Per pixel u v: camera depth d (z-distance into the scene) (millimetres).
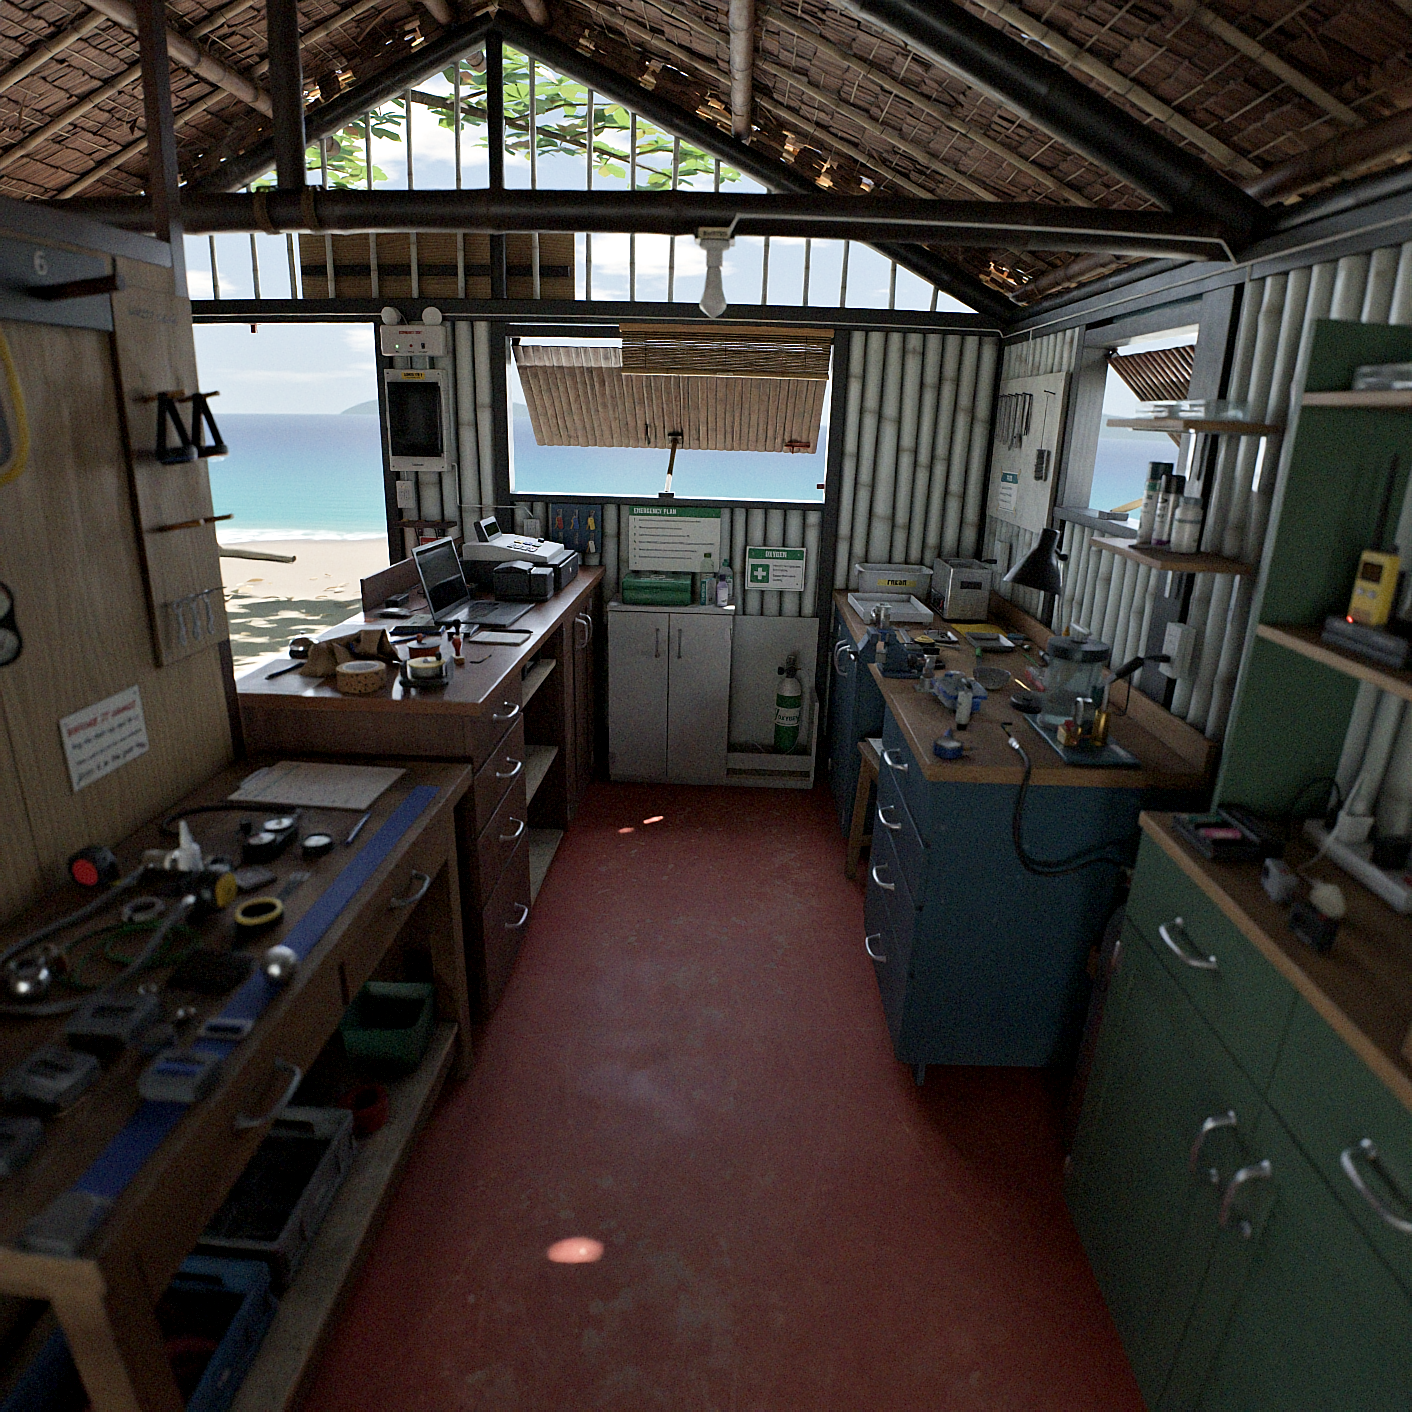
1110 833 1958
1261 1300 1101
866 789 3081
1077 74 1950
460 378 3712
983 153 2628
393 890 1637
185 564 1726
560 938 2779
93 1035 1045
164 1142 919
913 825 2096
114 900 1379
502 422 3755
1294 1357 1021
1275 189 1764
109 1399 886
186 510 1720
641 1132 2021
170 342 1633
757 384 3874
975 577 3243
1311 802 1491
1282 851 1347
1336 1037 1000
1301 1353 1017
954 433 3735
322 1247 1495
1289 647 1310
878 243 3475
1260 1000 1157
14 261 1233
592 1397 1435
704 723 3847
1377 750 1413
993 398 3705
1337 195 1526
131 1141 913
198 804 1734
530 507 3898
